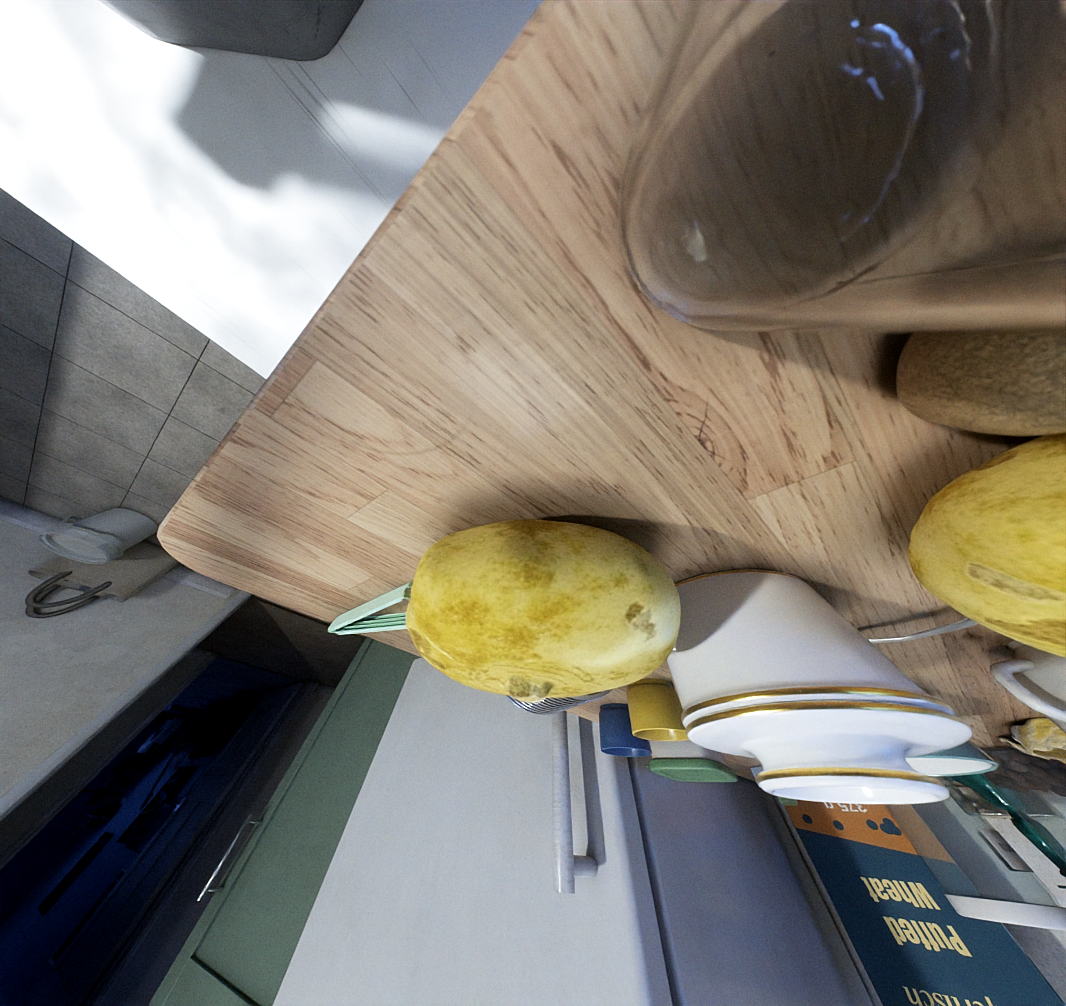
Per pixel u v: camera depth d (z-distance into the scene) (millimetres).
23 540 1475
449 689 715
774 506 149
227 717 3298
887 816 530
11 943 2985
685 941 329
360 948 428
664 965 299
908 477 133
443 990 348
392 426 134
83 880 3090
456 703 669
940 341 81
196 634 1669
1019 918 310
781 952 413
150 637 1558
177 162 202
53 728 1231
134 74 178
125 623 1531
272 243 227
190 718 4789
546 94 72
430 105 178
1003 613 106
